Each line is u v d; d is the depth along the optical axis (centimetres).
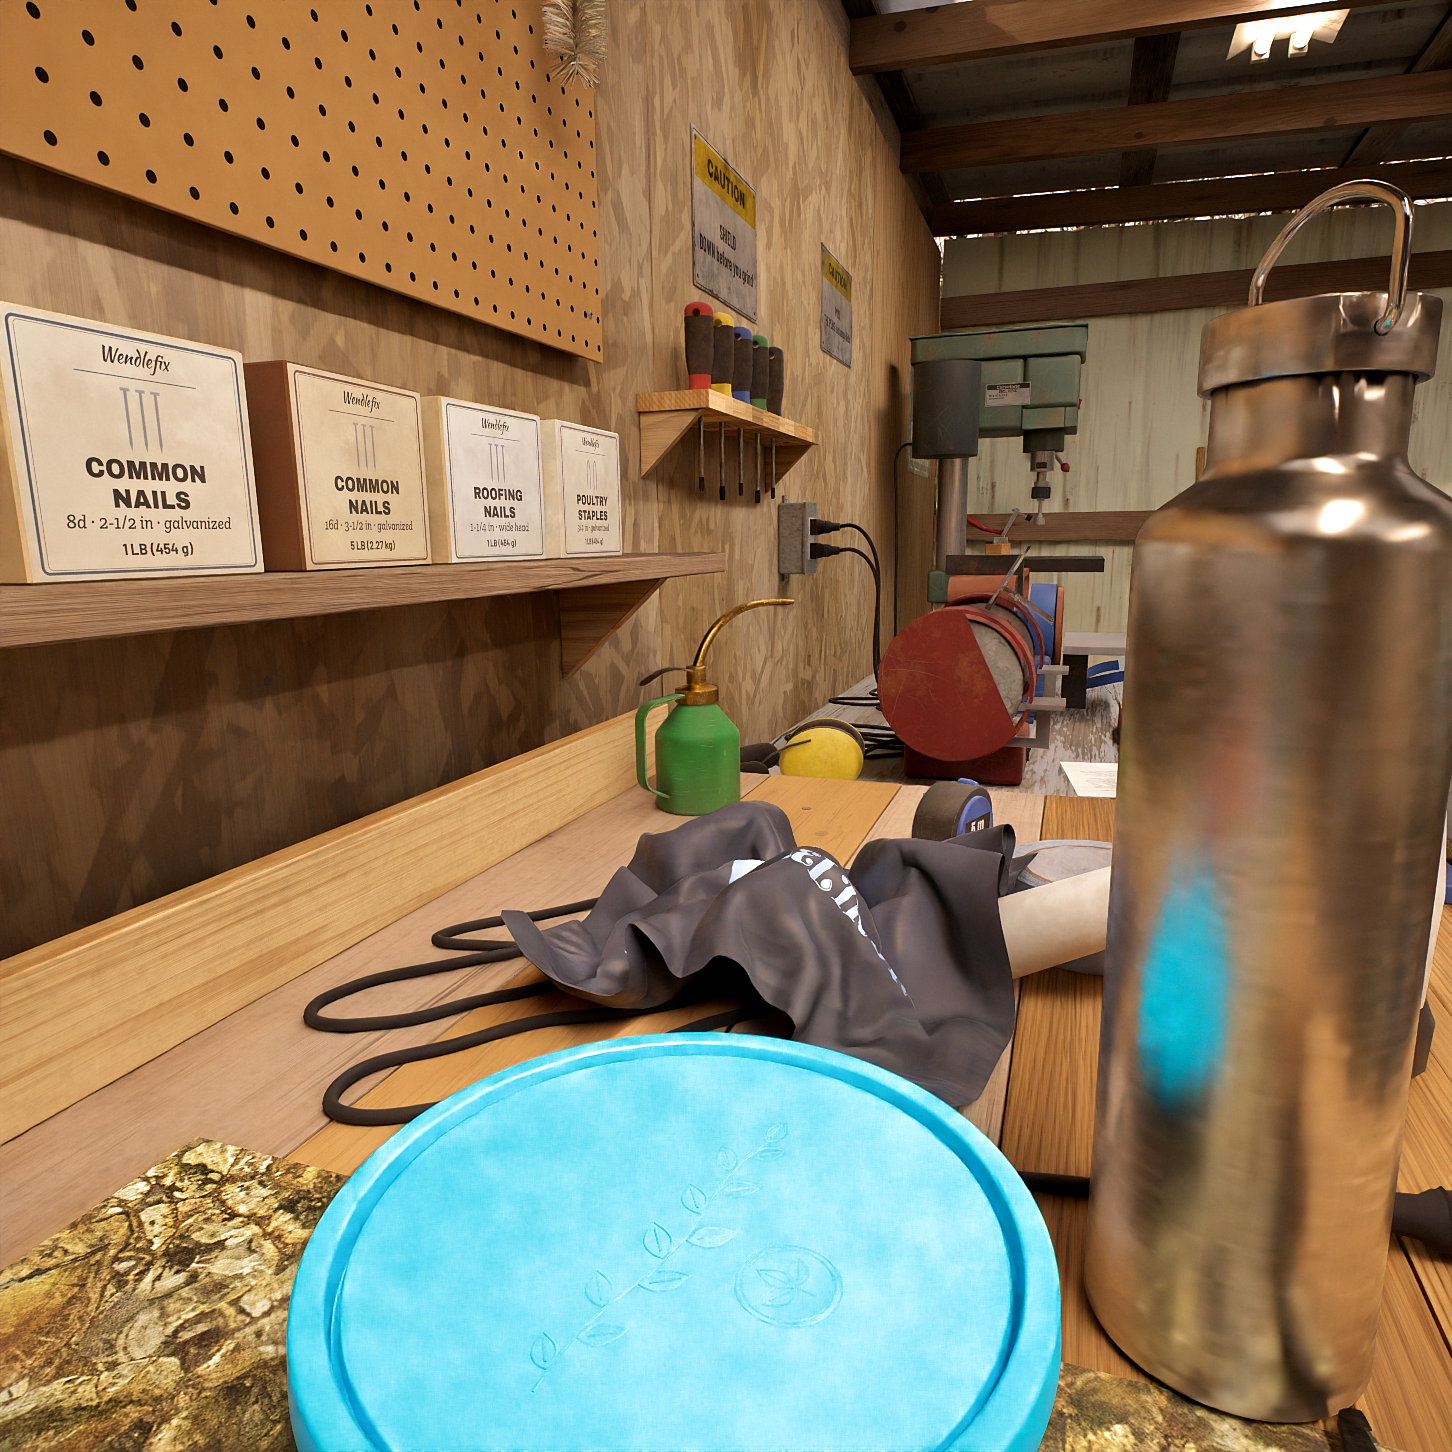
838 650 202.7
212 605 39.2
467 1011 50.9
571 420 92.5
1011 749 116.9
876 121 222.9
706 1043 32.2
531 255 80.4
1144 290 289.6
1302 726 23.0
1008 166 277.9
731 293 130.7
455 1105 28.8
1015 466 314.6
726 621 87.8
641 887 57.3
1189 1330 26.8
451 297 70.7
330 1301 22.1
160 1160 38.8
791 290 157.3
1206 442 294.8
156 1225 35.0
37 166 44.8
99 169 45.3
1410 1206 32.5
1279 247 26.3
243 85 52.6
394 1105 42.4
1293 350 23.0
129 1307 31.3
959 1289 21.9
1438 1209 32.0
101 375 37.6
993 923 47.7
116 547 38.6
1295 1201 25.1
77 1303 31.4
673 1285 22.1
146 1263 33.2
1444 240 266.1
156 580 39.5
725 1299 21.7
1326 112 218.7
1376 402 23.1
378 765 69.2
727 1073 30.9
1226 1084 25.2
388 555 53.9
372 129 62.1
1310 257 277.2
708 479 127.1
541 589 63.2
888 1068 43.8
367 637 67.4
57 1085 41.9
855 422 206.0
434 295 68.8
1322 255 277.7
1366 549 22.0
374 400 52.1
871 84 216.1
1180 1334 27.0
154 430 39.8
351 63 60.1
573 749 83.9
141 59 47.0
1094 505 308.7
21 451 35.0
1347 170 266.9
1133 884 27.0
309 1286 21.8
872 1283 22.1
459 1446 18.3
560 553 71.6
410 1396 19.3
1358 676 22.6
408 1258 23.1
